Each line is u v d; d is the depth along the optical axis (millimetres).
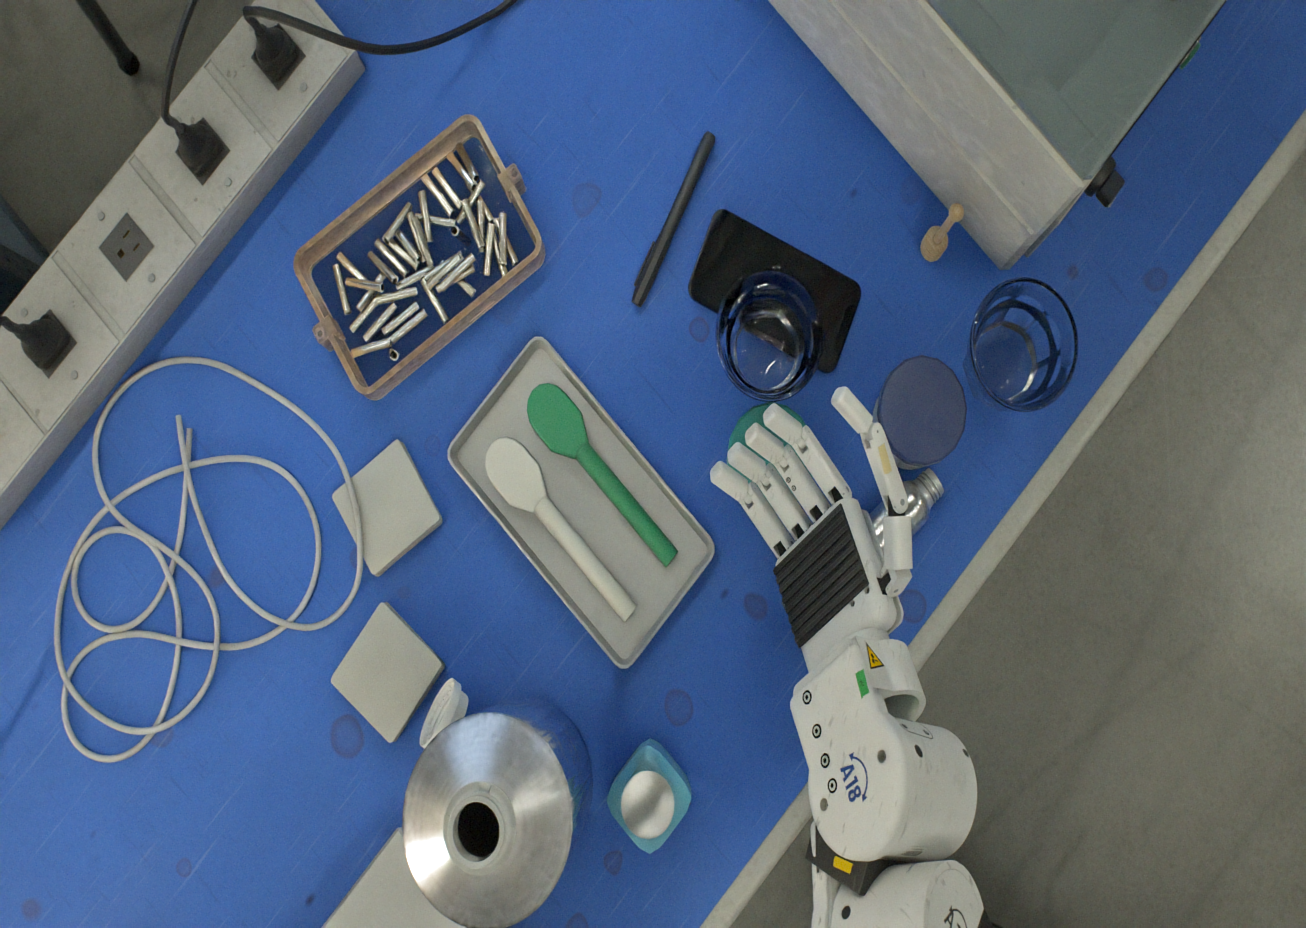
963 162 1084
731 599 1175
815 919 927
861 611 974
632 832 1053
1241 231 1202
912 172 1202
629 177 1202
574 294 1194
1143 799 2003
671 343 1191
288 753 1165
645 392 1188
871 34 1062
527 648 1172
